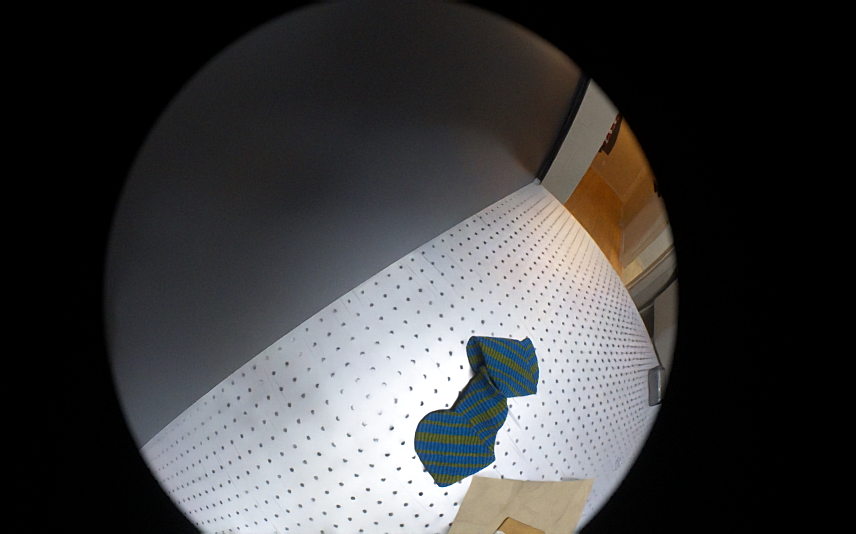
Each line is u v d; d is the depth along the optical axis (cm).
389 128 14.6
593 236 156.1
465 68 11.8
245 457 20.4
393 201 22.9
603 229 168.4
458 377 27.6
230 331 19.6
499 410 22.4
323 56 6.9
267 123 8.7
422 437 23.6
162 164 5.2
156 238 7.5
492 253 37.3
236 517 15.0
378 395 26.2
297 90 8.1
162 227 7.6
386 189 20.7
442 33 7.8
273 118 8.7
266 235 15.3
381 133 14.7
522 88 16.5
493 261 36.5
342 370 27.4
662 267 52.6
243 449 20.9
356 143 14.2
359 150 14.9
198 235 10.4
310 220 17.5
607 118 44.5
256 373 26.0
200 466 17.6
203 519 12.2
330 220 19.2
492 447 22.8
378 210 22.6
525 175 43.4
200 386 21.1
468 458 21.6
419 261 35.3
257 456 20.8
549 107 23.0
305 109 9.5
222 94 5.2
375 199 20.9
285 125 9.6
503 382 24.4
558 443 22.5
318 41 5.8
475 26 7.3
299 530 16.4
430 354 28.9
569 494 17.4
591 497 15.4
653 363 27.0
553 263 37.9
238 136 8.0
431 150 19.6
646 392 23.5
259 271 17.4
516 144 28.4
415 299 32.3
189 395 20.1
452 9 5.5
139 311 8.5
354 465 22.0
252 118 7.8
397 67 9.9
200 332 16.0
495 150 26.5
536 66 13.0
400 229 28.4
